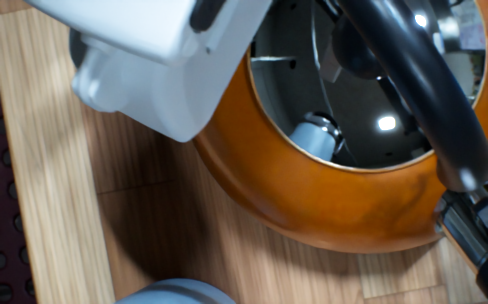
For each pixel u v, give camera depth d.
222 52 0.400
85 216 0.680
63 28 0.685
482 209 0.532
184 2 0.305
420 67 0.431
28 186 0.683
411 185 0.565
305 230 0.592
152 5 0.307
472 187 0.484
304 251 0.671
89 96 0.355
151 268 0.677
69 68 0.684
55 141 0.683
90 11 0.313
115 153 0.681
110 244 0.679
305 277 0.671
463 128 0.446
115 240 0.679
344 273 0.669
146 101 0.373
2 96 0.687
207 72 0.395
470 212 0.562
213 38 0.391
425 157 0.559
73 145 0.682
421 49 0.431
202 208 0.676
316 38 0.550
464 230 0.563
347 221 0.577
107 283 0.678
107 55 0.354
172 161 0.678
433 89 0.435
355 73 0.521
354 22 0.436
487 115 0.563
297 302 0.671
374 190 0.566
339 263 0.670
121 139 0.681
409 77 0.433
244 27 0.409
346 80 0.547
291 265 0.672
